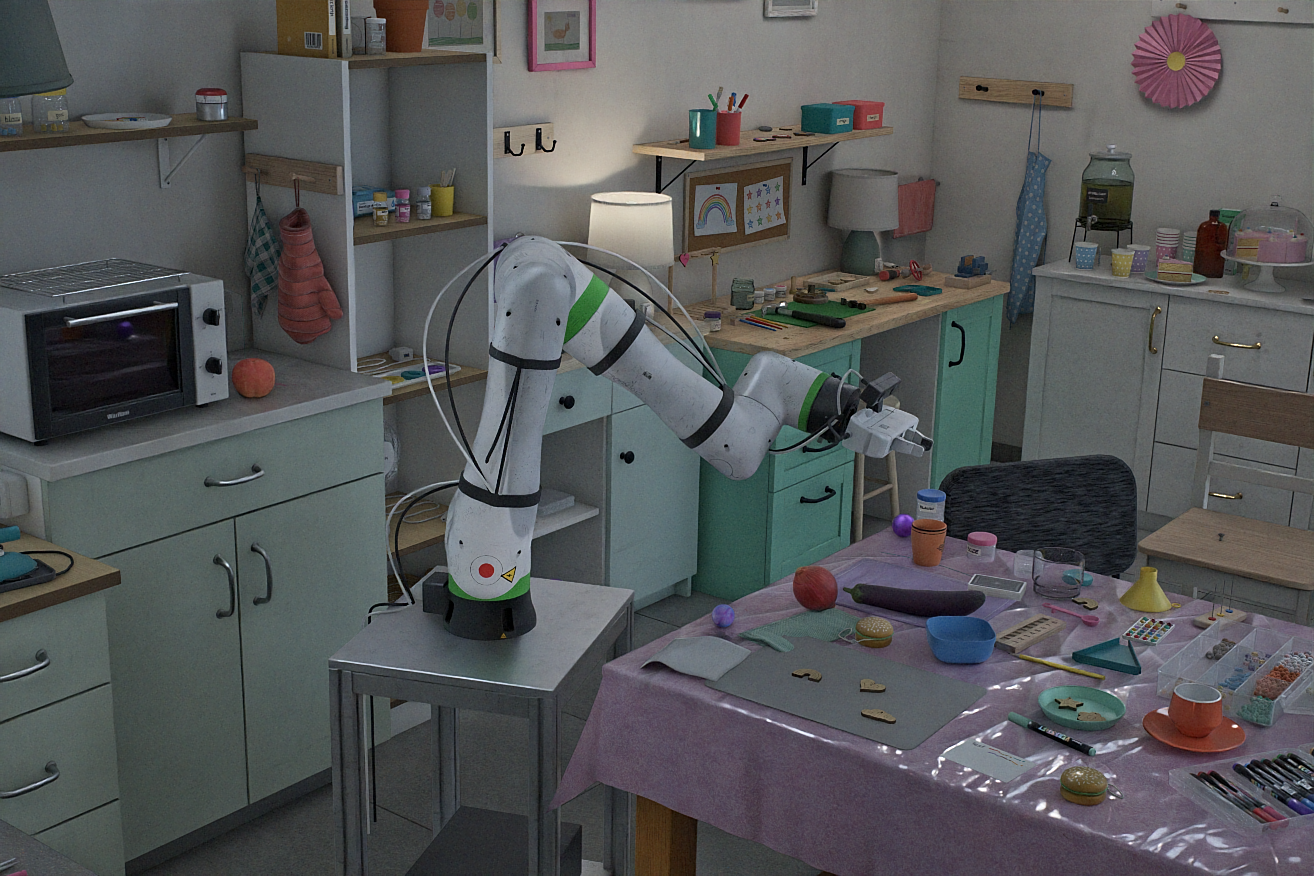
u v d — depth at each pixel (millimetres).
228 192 3668
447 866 2918
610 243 4438
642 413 4453
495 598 2755
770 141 4873
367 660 2677
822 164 5517
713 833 3543
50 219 3341
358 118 3891
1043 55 5735
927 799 2211
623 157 4707
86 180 3388
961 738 2310
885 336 5366
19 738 2776
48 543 2944
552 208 4512
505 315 2475
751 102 5139
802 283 5399
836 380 2790
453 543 2570
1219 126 5419
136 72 3432
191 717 3287
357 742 2735
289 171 3556
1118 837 2061
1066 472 3282
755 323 4759
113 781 2943
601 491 4416
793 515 4744
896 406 5141
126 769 3186
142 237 3517
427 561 4206
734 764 2399
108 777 2933
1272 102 5301
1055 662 2563
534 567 4627
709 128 4645
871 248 5523
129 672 3150
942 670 2526
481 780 3744
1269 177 5355
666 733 2472
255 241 3646
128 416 3113
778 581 2865
